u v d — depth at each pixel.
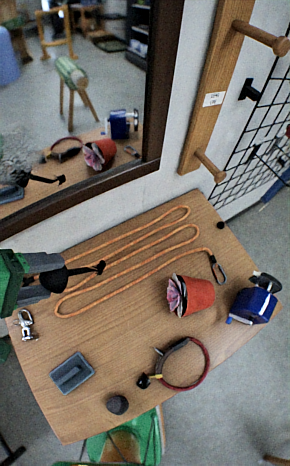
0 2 0.092
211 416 0.947
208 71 0.289
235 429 0.893
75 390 0.408
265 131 0.612
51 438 0.826
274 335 1.183
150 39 0.208
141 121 0.329
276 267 1.414
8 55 0.146
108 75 0.230
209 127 0.424
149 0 0.158
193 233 0.618
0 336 0.987
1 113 0.195
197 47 0.254
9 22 0.116
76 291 0.516
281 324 1.216
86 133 0.294
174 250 0.590
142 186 0.526
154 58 0.227
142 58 0.229
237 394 1.009
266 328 1.207
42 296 0.315
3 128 0.212
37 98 0.207
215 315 0.510
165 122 0.342
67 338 0.466
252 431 0.874
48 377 0.416
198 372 0.442
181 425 0.924
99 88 0.240
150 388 0.422
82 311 0.494
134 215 0.638
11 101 0.191
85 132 0.291
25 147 0.254
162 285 0.543
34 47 0.154
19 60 0.157
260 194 1.420
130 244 0.583
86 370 0.419
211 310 0.516
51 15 0.133
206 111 0.374
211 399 1.001
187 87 0.321
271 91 0.433
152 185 0.547
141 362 0.451
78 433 0.354
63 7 0.131
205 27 0.225
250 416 0.930
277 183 0.646
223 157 0.620
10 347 0.187
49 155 0.289
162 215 0.631
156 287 0.540
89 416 0.379
